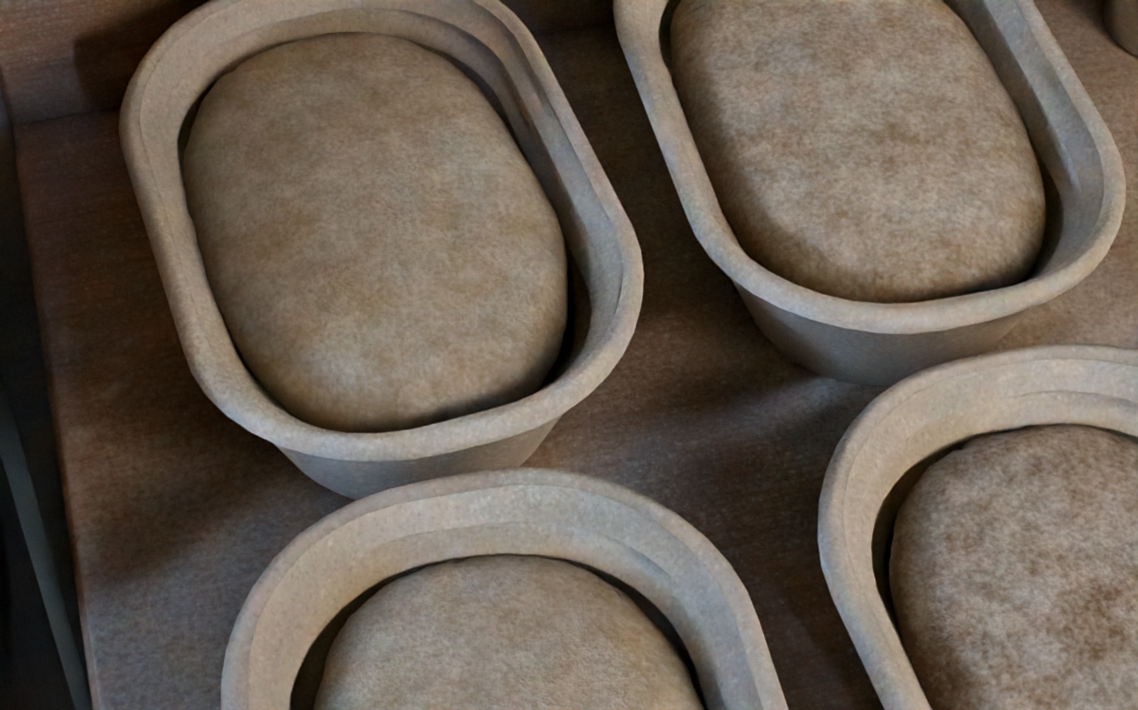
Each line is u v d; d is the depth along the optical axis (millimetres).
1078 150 939
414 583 792
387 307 870
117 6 1020
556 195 937
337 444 819
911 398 836
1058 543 793
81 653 1407
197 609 870
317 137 933
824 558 786
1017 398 855
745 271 879
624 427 933
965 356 928
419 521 805
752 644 758
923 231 905
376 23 1012
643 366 956
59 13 1014
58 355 960
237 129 945
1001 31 995
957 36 987
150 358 959
